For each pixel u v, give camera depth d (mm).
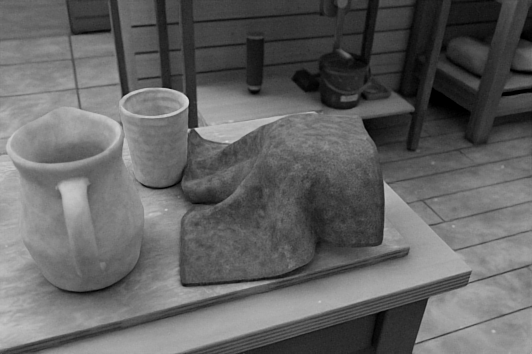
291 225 464
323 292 474
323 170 464
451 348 1399
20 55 3146
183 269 471
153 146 546
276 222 485
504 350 1400
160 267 478
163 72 2205
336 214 469
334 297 469
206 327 435
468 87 2369
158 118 525
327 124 516
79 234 365
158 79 2324
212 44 2326
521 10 2034
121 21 2127
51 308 432
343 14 1708
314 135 494
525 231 1846
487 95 2238
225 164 596
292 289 476
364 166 471
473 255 1726
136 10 2126
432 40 2029
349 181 464
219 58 2375
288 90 2240
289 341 513
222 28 2302
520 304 1545
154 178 573
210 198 549
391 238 525
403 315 543
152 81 2318
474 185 2089
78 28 3490
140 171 574
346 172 466
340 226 472
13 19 3749
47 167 369
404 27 2654
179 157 573
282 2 2338
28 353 408
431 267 508
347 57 1696
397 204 596
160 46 2138
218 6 2241
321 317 457
